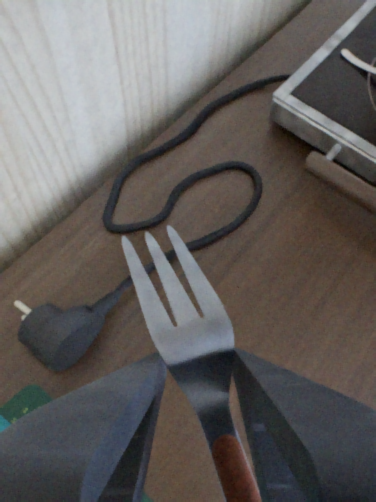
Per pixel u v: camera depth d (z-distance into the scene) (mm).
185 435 320
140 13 346
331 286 385
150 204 397
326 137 417
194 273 146
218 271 378
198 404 136
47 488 67
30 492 67
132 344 342
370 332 372
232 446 135
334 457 72
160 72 411
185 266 148
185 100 479
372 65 449
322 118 411
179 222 393
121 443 91
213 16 430
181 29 400
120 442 90
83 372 329
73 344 307
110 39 335
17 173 336
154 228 388
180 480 307
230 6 445
